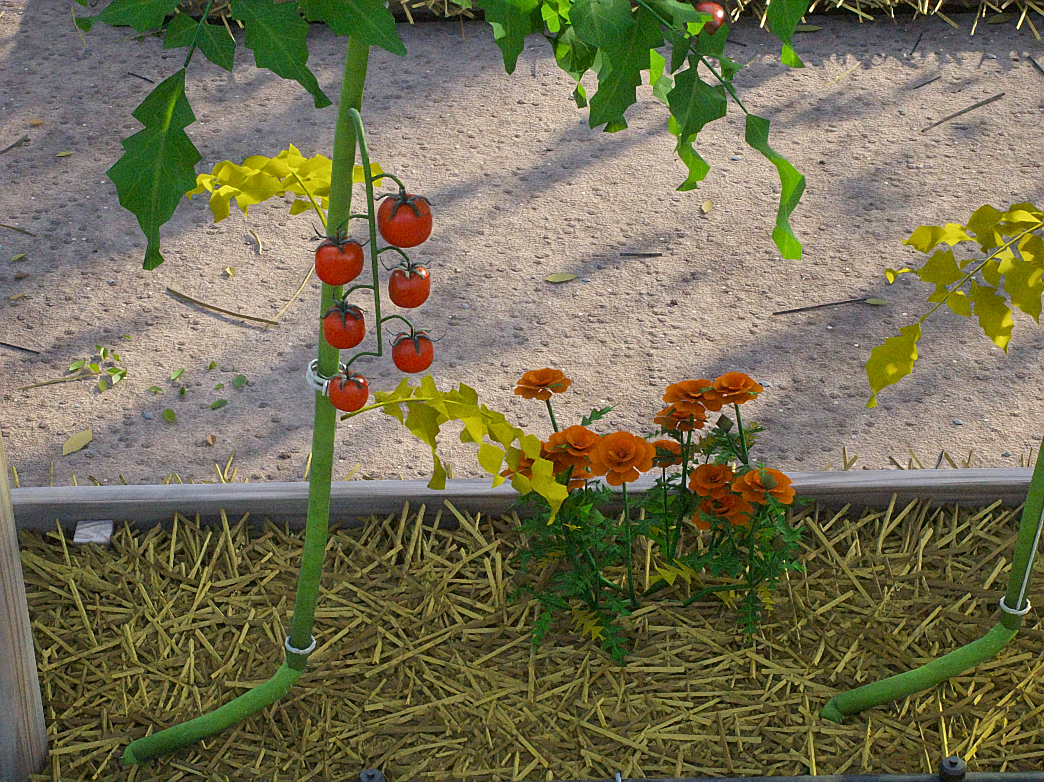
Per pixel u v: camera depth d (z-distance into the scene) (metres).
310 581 1.648
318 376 1.561
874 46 2.805
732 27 2.847
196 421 2.189
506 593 1.889
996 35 2.828
